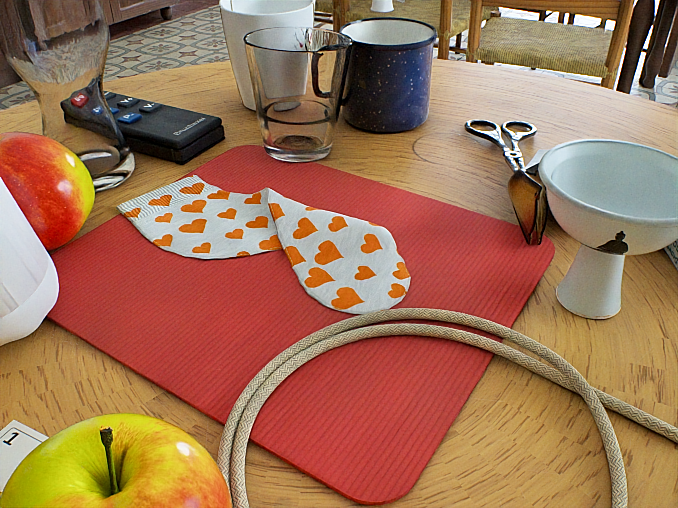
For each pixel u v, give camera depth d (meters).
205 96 0.617
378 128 0.535
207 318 0.342
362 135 0.538
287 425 0.282
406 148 0.516
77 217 0.380
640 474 0.261
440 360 0.314
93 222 0.430
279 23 0.519
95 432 0.201
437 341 0.325
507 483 0.259
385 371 0.309
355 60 0.510
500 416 0.289
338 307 0.346
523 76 0.654
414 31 0.549
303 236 0.392
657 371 0.309
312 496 0.256
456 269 0.376
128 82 0.654
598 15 1.481
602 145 0.340
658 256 0.389
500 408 0.292
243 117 0.573
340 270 0.373
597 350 0.323
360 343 0.325
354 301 0.349
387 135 0.537
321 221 0.397
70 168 0.375
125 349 0.323
